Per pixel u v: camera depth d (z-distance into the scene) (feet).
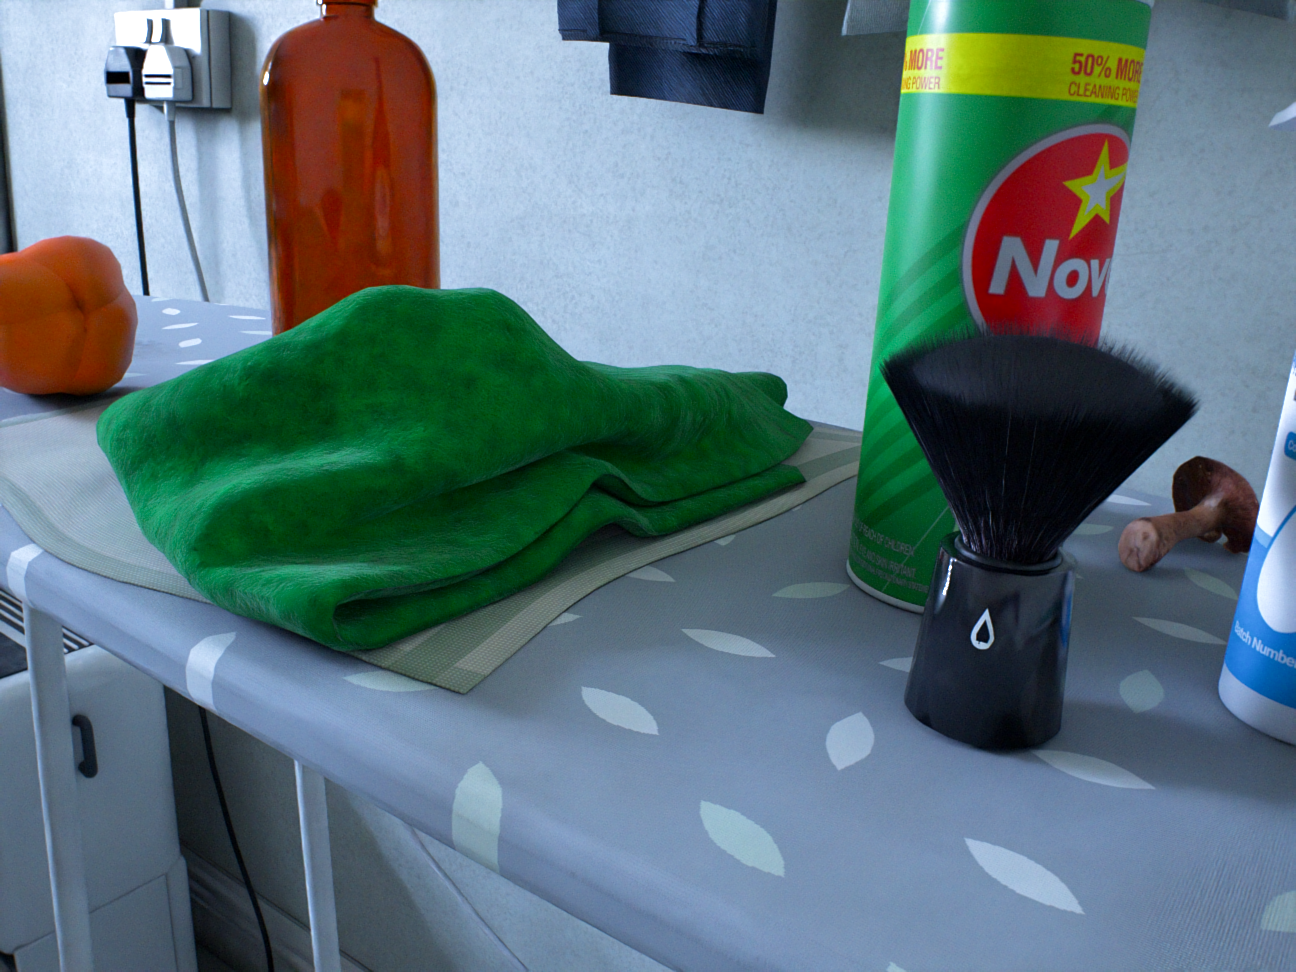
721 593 1.133
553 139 2.680
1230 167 1.854
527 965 3.430
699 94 2.232
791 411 2.460
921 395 0.794
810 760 0.840
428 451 1.086
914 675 0.906
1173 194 1.916
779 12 2.271
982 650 0.847
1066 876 0.719
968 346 0.827
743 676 0.964
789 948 0.650
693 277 2.533
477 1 2.724
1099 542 1.341
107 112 3.774
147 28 3.346
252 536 1.031
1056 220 0.978
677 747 0.848
